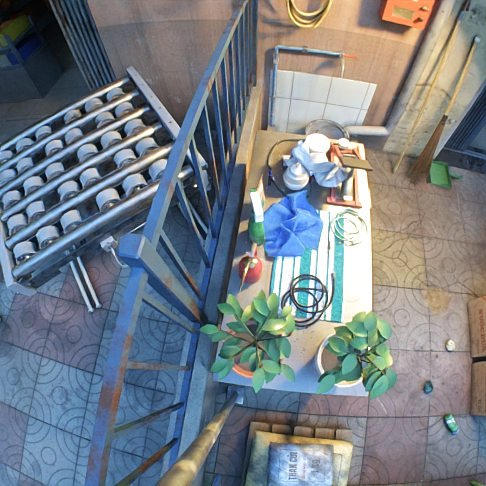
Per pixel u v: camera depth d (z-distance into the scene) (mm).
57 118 1342
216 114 949
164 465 907
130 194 1213
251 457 1181
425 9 1064
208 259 1177
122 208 1116
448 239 1866
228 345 635
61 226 1153
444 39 1270
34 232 1082
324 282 977
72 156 1234
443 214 1957
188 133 649
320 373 741
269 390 1478
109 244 1182
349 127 1983
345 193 1082
